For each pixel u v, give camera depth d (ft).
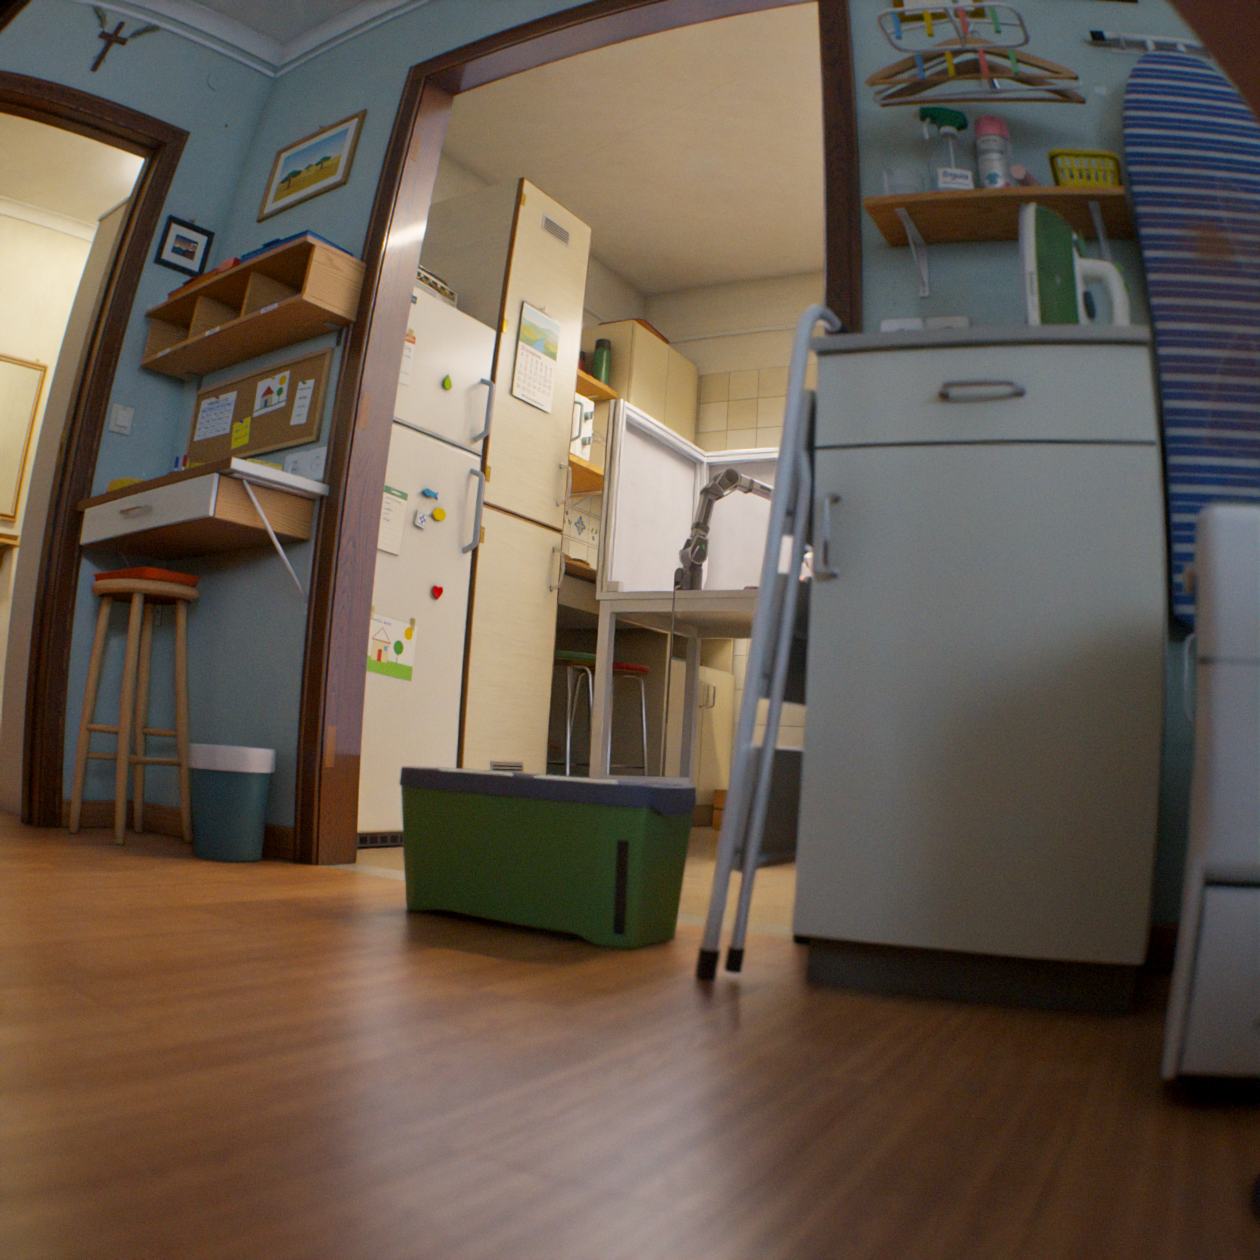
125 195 11.417
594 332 14.393
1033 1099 2.797
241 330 7.513
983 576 4.069
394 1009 3.534
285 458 7.830
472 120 10.809
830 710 4.349
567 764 11.462
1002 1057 3.279
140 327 8.076
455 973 4.240
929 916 4.111
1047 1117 2.623
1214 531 2.616
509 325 10.013
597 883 5.116
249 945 4.301
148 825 8.426
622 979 4.391
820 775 4.356
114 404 7.949
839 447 4.406
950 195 4.867
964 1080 3.022
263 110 8.755
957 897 4.062
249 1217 1.711
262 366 8.103
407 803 5.714
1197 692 2.872
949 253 5.418
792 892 7.811
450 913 5.798
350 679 7.634
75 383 7.831
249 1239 1.615
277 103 8.642
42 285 11.686
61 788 7.770
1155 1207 1.908
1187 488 4.549
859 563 4.315
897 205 5.046
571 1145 2.379
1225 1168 2.071
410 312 8.699
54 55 5.848
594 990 4.141
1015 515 4.012
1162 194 4.518
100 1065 2.384
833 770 4.331
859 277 5.620
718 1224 1.959
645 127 11.043
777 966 4.866
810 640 4.402
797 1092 2.906
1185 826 4.758
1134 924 3.719
